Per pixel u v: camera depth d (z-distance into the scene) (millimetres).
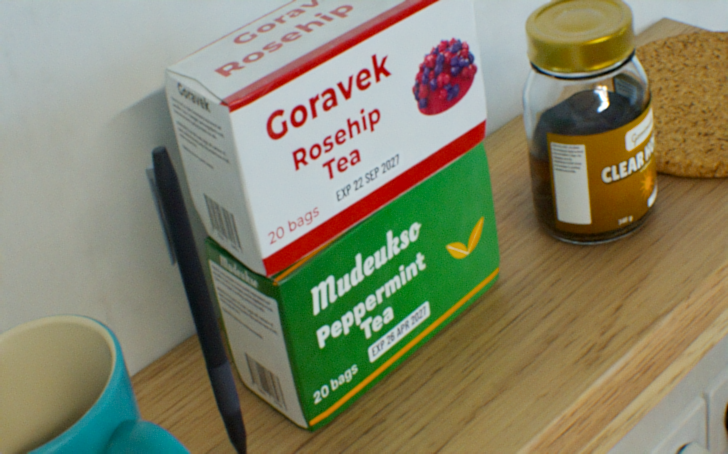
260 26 493
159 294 569
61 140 512
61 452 369
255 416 519
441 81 495
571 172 551
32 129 501
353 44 461
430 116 496
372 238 494
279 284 466
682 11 794
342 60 459
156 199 433
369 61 468
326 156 467
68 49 502
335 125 466
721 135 609
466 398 498
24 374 437
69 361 437
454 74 499
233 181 453
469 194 531
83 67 510
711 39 706
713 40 704
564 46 528
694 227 563
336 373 499
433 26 484
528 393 492
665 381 523
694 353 535
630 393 506
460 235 533
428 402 502
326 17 484
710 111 632
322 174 468
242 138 440
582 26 541
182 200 432
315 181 467
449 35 491
